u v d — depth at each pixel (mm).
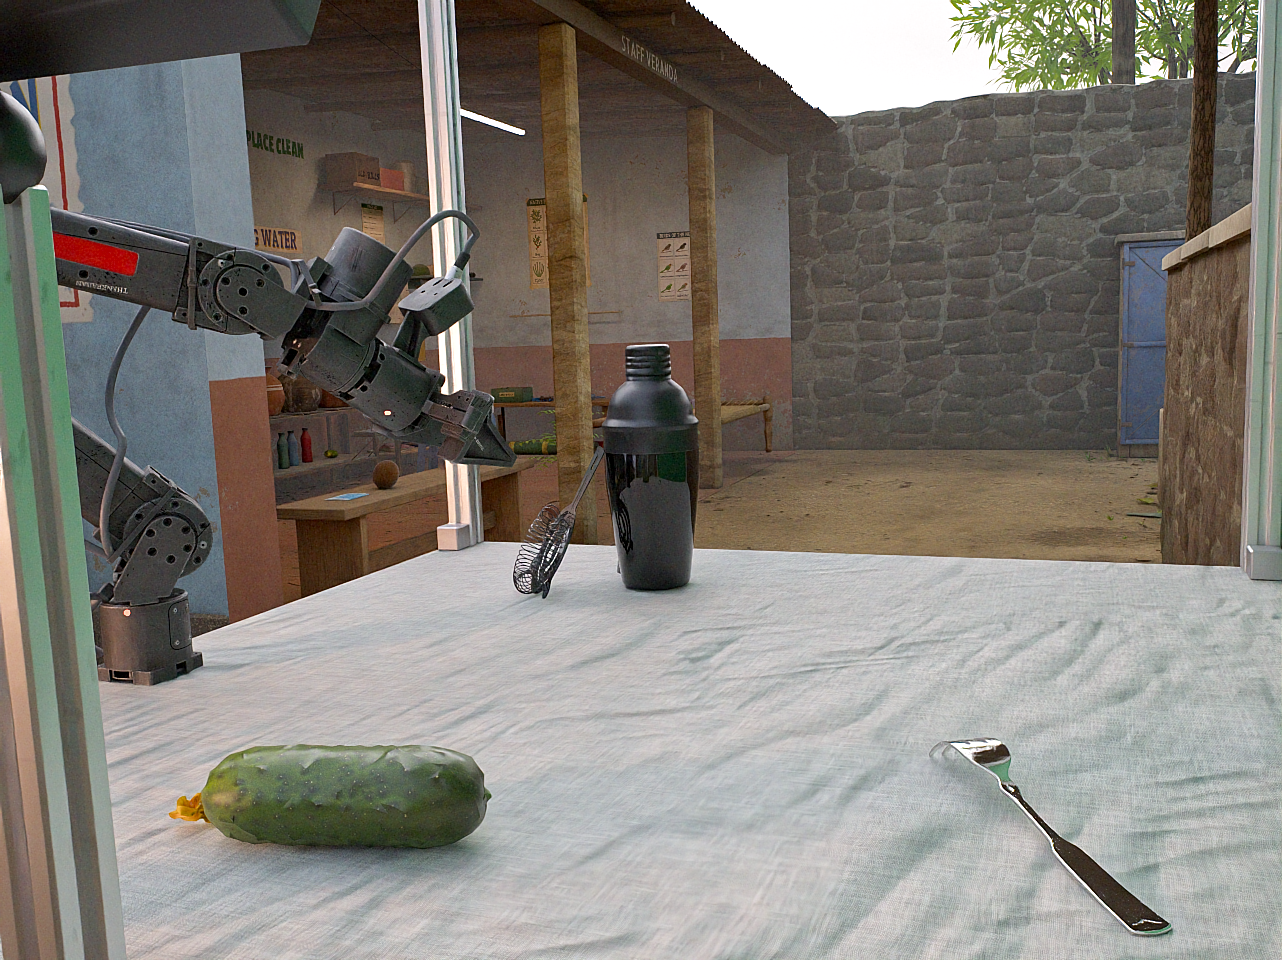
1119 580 1053
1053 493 6708
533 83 7484
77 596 276
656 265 9655
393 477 4376
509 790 617
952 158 8766
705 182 7115
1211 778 599
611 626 955
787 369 9403
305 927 480
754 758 650
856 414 9288
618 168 9649
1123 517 5829
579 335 5242
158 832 580
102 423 3139
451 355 1329
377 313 879
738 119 7725
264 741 708
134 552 818
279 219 7967
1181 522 3390
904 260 8987
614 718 726
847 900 486
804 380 9395
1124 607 956
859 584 1075
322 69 7218
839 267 9167
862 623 935
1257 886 485
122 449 820
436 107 1292
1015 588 1037
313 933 475
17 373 259
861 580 1092
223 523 3060
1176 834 536
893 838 543
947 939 453
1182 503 3395
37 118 3068
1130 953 438
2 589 263
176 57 244
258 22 232
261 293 835
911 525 5808
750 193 9306
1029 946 445
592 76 7255
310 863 539
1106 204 8453
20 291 265
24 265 263
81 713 277
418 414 928
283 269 8014
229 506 3081
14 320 258
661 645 891
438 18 1269
